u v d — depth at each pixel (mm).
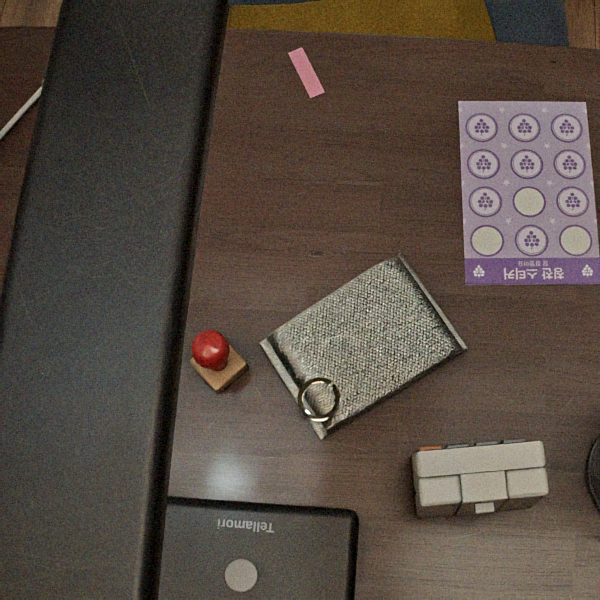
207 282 736
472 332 729
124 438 290
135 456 289
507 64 793
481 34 1089
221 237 746
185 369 717
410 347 703
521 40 1109
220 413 709
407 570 680
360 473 698
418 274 741
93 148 317
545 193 760
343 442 704
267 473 697
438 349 704
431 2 1066
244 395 713
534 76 790
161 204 312
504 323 731
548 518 692
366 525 688
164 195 313
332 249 745
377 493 695
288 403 712
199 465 698
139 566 280
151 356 298
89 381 295
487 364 722
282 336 705
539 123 777
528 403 715
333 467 699
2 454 288
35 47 792
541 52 796
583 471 701
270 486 695
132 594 277
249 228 749
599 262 745
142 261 306
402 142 771
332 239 747
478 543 686
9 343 298
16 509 283
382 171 764
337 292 715
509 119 778
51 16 1651
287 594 654
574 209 756
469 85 786
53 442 289
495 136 773
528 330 730
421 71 789
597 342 728
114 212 311
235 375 703
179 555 660
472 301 735
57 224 310
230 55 791
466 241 748
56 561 279
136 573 279
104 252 307
